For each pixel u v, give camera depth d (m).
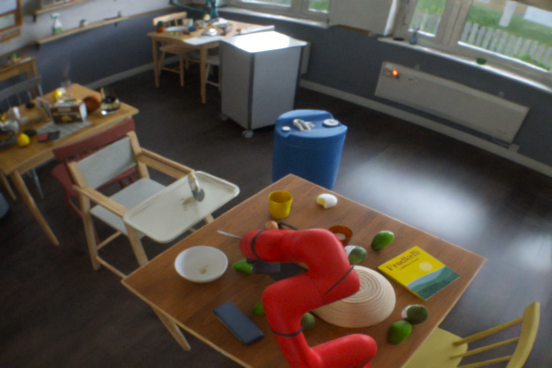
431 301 1.206
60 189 2.299
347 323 1.084
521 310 2.063
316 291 0.687
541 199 2.896
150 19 3.425
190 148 2.818
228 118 3.209
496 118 2.995
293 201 1.477
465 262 1.351
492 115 2.995
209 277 1.151
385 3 2.802
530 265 2.341
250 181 2.609
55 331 1.537
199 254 1.193
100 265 1.908
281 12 3.479
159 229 1.292
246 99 2.730
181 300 1.083
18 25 2.198
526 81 2.732
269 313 0.676
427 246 1.388
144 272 1.135
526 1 2.225
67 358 1.444
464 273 1.312
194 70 3.983
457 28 2.830
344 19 3.088
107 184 1.814
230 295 1.127
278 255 0.807
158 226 1.302
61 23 2.587
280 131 2.043
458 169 3.037
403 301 1.195
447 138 3.392
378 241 1.321
